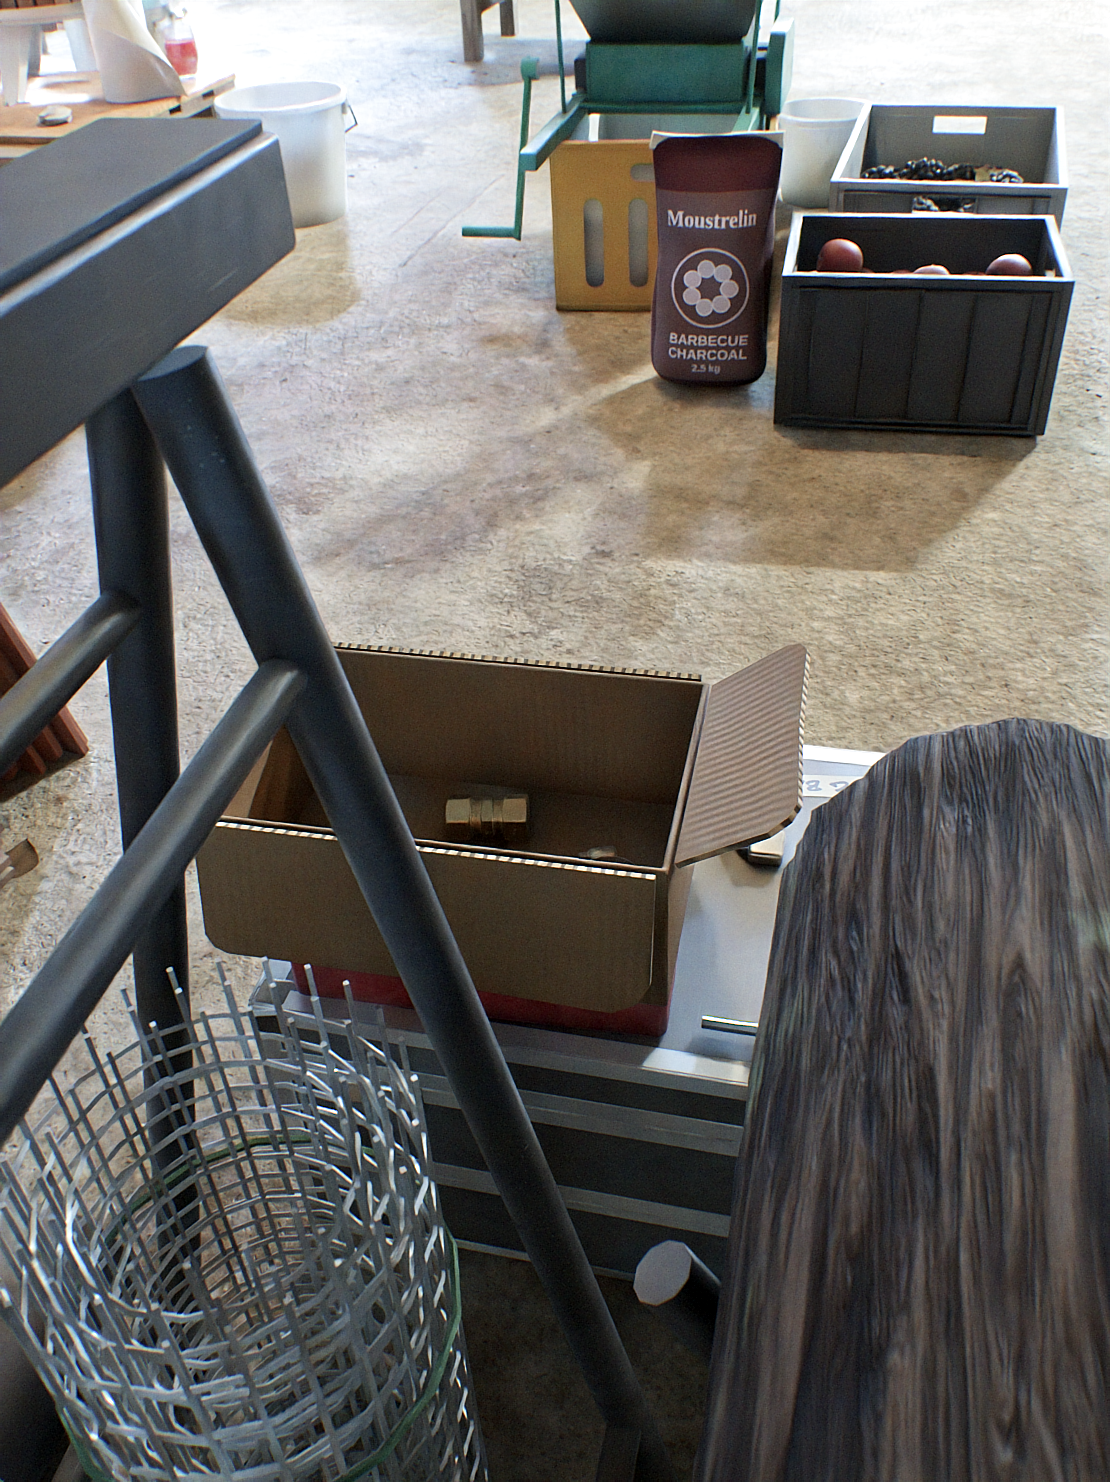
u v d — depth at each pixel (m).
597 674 0.797
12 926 1.210
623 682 0.795
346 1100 0.451
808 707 1.422
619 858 0.797
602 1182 0.835
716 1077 0.744
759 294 2.001
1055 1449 0.289
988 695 1.424
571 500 1.833
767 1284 0.371
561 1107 0.793
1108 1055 0.368
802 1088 0.421
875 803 0.499
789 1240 0.377
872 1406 0.316
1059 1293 0.316
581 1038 0.771
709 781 0.698
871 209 2.295
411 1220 0.432
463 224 2.908
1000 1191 0.342
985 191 2.214
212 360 0.367
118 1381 0.426
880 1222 0.353
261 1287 0.411
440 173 3.263
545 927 0.678
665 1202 0.832
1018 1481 0.287
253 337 2.405
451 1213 0.902
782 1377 0.344
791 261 1.882
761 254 1.976
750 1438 0.338
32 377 0.285
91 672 0.425
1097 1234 0.324
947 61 4.034
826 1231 0.369
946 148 2.720
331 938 0.714
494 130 3.596
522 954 0.688
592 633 1.559
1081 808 0.451
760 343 2.050
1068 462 1.854
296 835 0.691
